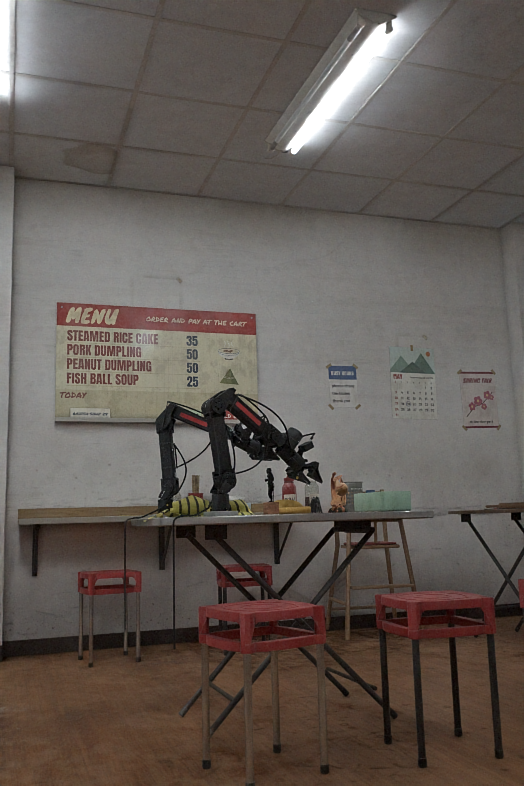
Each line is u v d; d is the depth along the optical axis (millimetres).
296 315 5289
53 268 4812
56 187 4904
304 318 5305
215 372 5017
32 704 3171
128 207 5035
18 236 4776
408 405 5445
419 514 2830
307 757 2363
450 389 5581
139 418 4776
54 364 4715
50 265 4809
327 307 5375
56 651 4440
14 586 4433
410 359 5513
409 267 5644
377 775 2181
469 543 5420
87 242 4909
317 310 5347
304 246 5398
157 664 3978
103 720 2880
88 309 4821
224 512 2607
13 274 4727
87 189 4967
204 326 5046
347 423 5275
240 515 2600
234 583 3060
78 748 2530
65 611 4498
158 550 4727
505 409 5703
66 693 3359
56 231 4857
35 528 4496
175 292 5040
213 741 2564
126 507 4692
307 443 2856
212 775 2223
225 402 2681
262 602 2432
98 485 4678
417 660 2280
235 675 3639
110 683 3541
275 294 5265
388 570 5015
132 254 4990
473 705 2940
